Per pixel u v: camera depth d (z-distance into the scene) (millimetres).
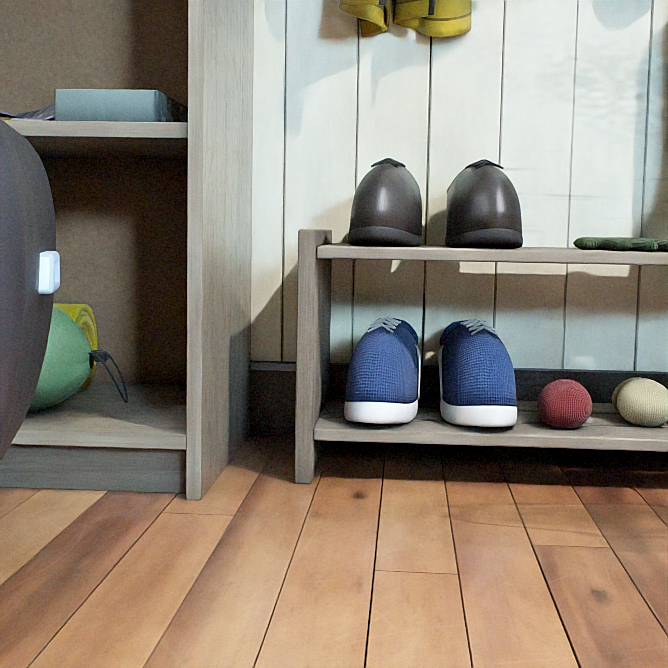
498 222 1271
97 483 1267
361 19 1553
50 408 1379
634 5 1529
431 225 1580
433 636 832
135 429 1249
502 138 1561
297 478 1316
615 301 1573
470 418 1306
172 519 1148
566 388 1333
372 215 1283
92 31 1562
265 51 1573
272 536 1092
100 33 1561
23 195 766
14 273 736
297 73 1573
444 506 1224
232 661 777
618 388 1410
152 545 1054
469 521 1162
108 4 1556
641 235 1562
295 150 1584
